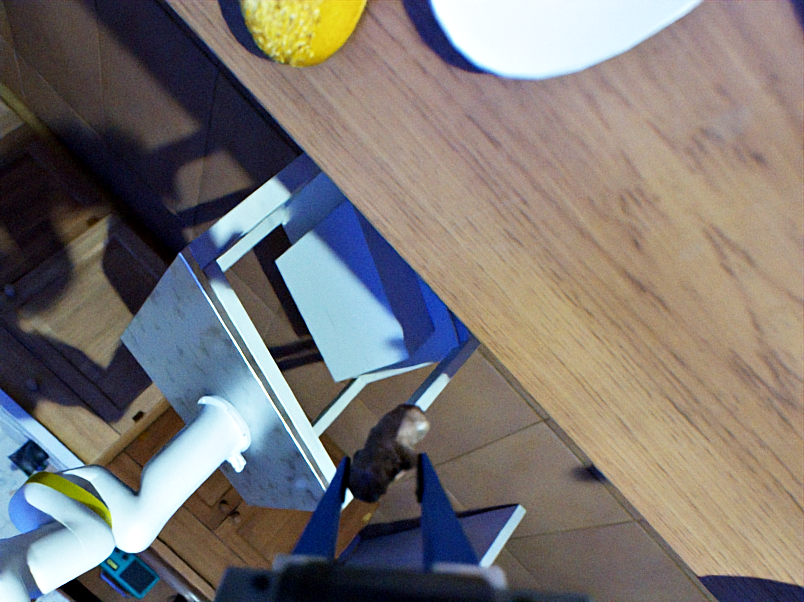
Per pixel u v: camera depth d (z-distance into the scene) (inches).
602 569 46.78
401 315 28.32
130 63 38.67
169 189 46.90
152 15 34.25
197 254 18.20
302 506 29.02
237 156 38.58
